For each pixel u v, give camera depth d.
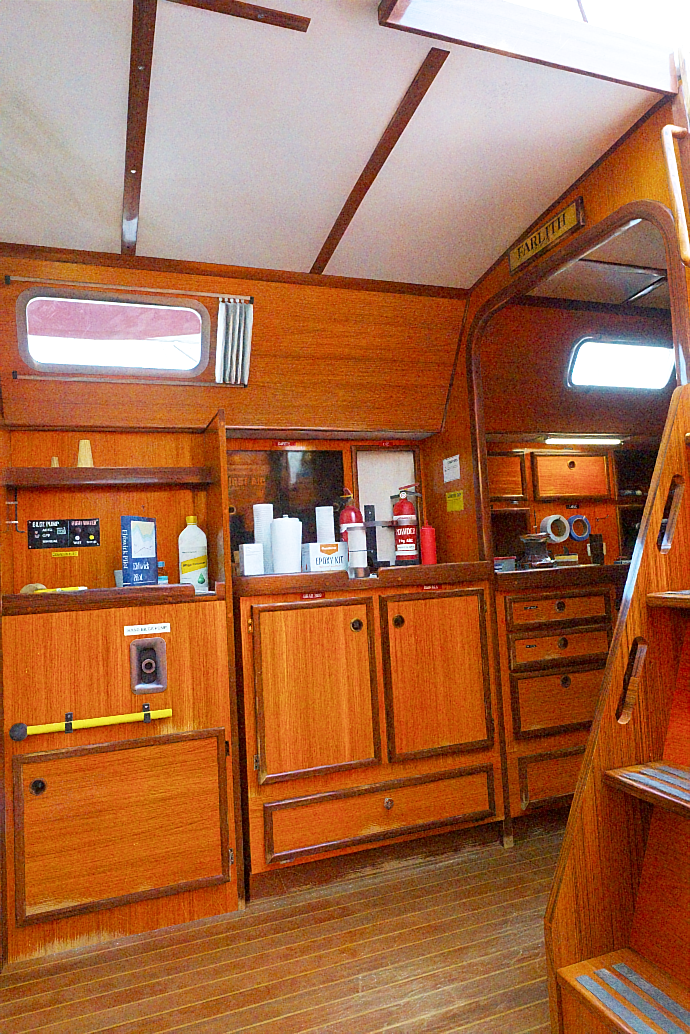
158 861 1.801
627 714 1.181
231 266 2.015
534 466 2.843
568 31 1.358
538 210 1.900
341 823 1.982
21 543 2.063
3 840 1.689
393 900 1.885
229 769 1.898
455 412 2.416
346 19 1.240
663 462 1.250
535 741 2.247
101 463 2.162
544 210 1.903
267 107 1.437
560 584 2.311
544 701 2.257
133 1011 1.472
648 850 1.154
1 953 1.644
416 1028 1.372
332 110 1.461
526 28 1.321
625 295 2.450
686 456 1.267
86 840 1.746
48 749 1.745
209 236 1.870
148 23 1.210
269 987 1.529
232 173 1.634
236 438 2.412
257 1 1.189
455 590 2.170
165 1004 1.489
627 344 2.600
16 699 1.729
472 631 2.186
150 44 1.254
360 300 2.195
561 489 2.889
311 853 1.938
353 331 2.234
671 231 1.489
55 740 1.752
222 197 1.716
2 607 1.736
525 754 2.230
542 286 2.323
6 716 1.718
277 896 1.942
